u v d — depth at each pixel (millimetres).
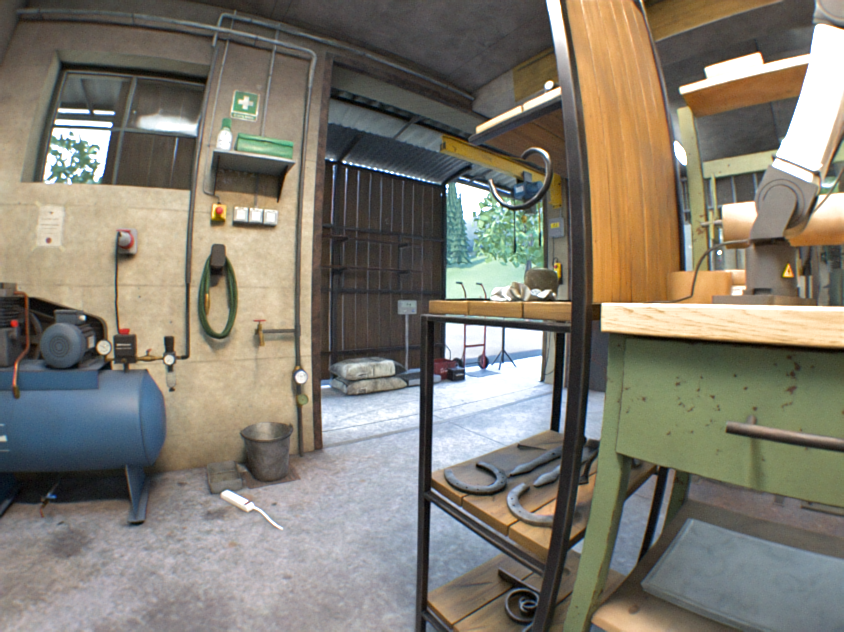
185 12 1406
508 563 834
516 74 2195
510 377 4009
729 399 271
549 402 2951
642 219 540
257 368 1766
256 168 1656
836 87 189
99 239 1309
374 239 3534
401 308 3841
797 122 239
